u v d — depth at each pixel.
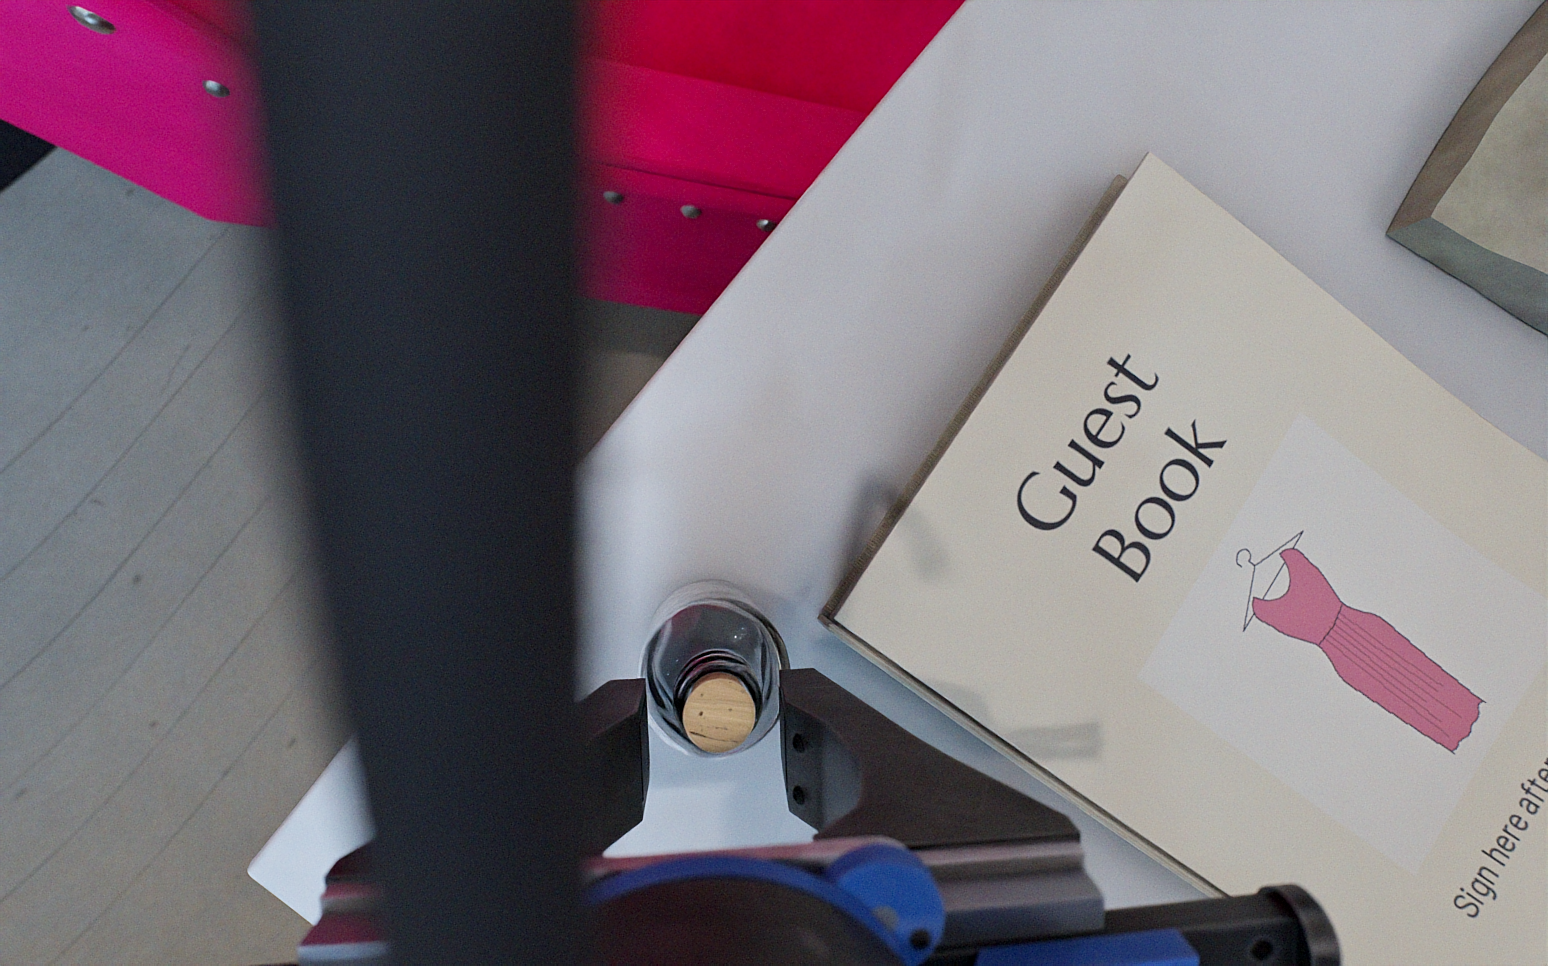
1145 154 0.276
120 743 0.939
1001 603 0.262
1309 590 0.274
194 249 0.972
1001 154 0.292
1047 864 0.125
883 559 0.259
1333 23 0.308
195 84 0.378
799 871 0.101
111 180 0.965
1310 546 0.274
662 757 0.271
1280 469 0.274
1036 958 0.112
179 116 0.418
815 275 0.283
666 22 0.563
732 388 0.278
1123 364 0.270
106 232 0.962
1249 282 0.276
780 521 0.278
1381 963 0.270
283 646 0.964
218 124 0.422
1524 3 0.315
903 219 0.287
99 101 0.415
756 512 0.277
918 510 0.261
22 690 0.932
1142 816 0.264
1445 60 0.312
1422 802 0.275
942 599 0.260
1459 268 0.303
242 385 0.972
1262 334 0.276
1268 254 0.277
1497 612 0.281
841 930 0.093
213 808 0.947
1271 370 0.275
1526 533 0.283
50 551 0.941
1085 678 0.264
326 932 0.113
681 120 0.441
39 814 0.929
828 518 0.280
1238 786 0.268
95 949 0.930
